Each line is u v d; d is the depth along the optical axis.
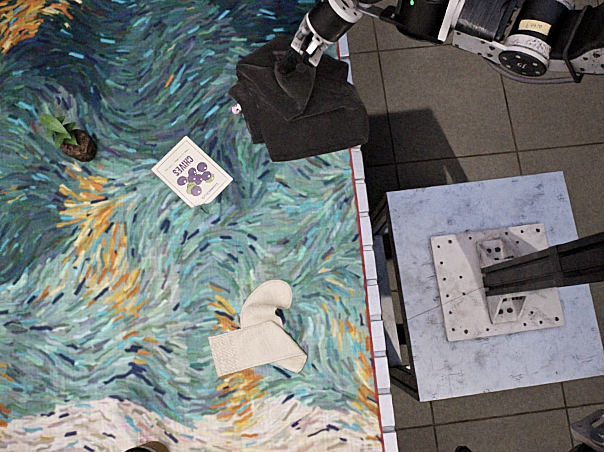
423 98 1.651
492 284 1.005
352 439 0.765
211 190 0.837
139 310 0.800
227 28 0.897
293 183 0.843
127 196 0.838
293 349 0.776
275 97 0.826
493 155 1.614
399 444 1.444
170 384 0.779
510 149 1.618
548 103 1.649
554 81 0.583
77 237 0.824
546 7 0.555
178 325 0.797
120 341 0.791
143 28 0.898
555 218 1.091
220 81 0.878
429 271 1.068
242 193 0.839
